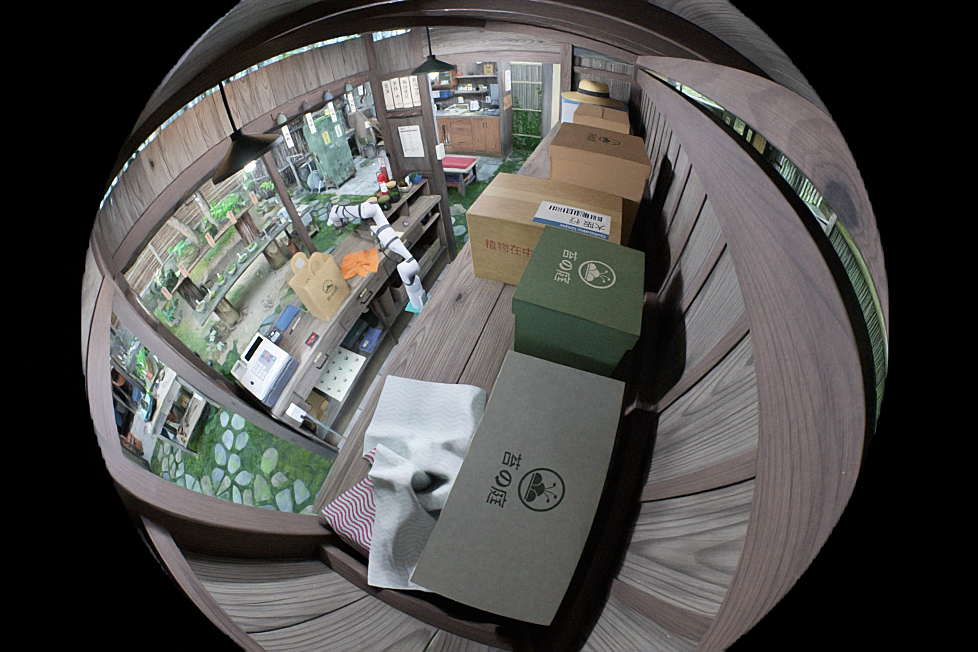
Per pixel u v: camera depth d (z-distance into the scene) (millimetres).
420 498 375
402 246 1488
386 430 482
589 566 272
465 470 324
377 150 5343
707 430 213
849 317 51
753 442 137
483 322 617
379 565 336
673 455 265
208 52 139
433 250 2750
